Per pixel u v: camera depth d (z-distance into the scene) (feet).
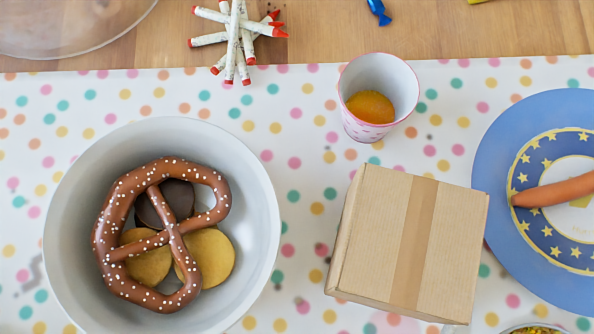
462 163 1.638
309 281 1.531
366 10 1.817
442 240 1.223
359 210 1.245
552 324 1.485
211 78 1.742
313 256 1.554
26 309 1.517
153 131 1.447
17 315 1.512
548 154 1.638
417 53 1.762
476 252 1.215
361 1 1.829
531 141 1.652
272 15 1.781
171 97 1.722
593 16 1.797
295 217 1.591
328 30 1.795
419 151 1.652
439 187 1.263
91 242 1.407
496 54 1.757
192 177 1.493
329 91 1.721
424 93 1.714
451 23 1.796
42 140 1.681
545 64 1.741
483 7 1.814
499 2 1.820
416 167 1.636
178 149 1.536
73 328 1.499
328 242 1.566
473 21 1.798
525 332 1.412
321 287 1.526
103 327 1.284
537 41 1.770
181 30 1.803
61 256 1.349
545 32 1.780
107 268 1.386
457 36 1.780
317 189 1.618
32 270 1.552
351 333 1.485
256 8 1.826
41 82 1.746
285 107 1.705
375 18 1.807
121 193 1.429
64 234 1.381
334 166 1.640
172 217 1.456
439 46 1.769
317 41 1.782
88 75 1.752
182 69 1.754
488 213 1.549
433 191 1.259
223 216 1.489
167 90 1.730
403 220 1.237
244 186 1.529
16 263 1.559
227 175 1.558
